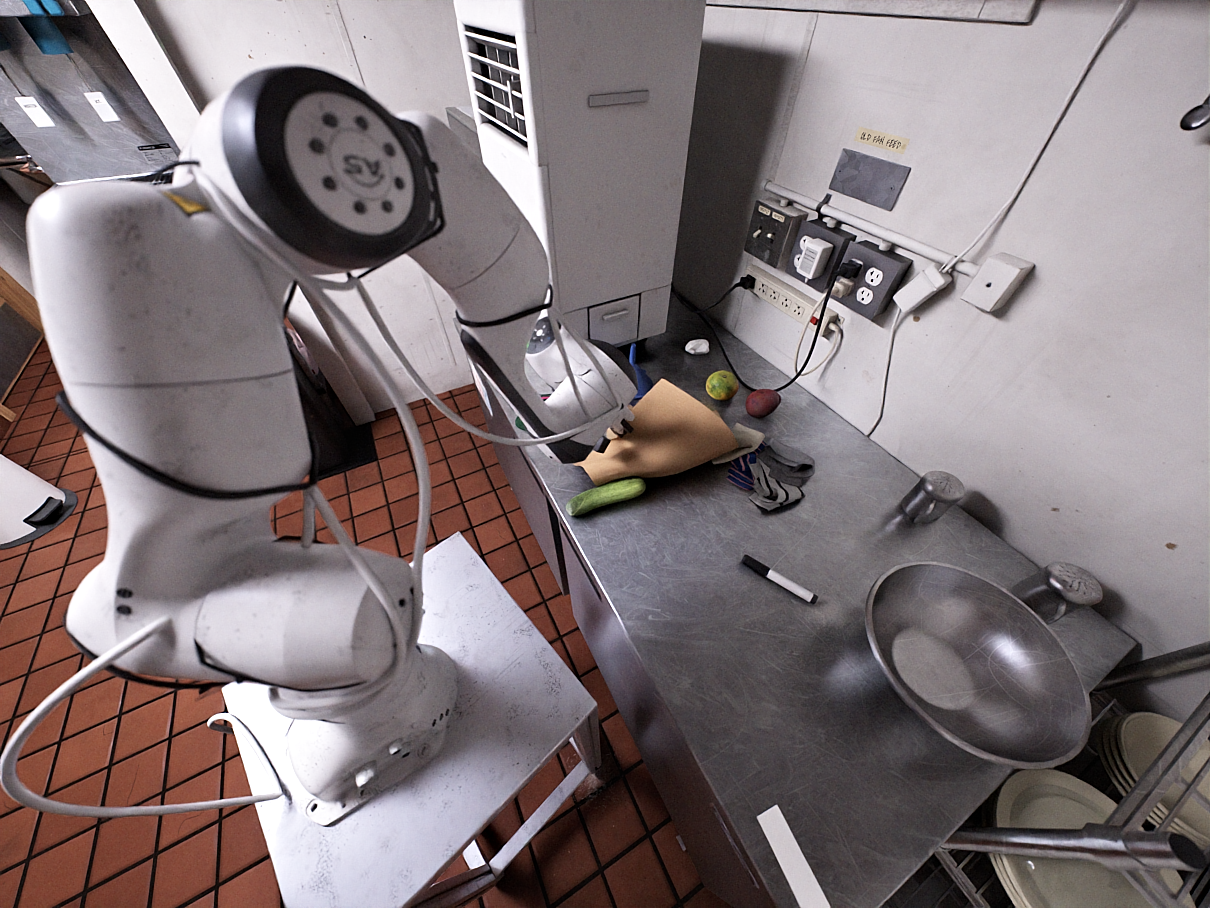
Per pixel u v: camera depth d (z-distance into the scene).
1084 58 0.532
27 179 2.692
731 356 1.190
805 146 0.887
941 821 0.533
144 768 1.264
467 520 1.847
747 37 0.914
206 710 1.365
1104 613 0.720
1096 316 0.603
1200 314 0.524
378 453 2.107
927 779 0.561
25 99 1.227
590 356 0.493
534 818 1.087
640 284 1.034
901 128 0.728
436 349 2.223
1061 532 0.733
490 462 2.069
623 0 0.653
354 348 2.020
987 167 0.649
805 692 0.629
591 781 1.247
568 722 0.577
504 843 1.157
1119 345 0.594
